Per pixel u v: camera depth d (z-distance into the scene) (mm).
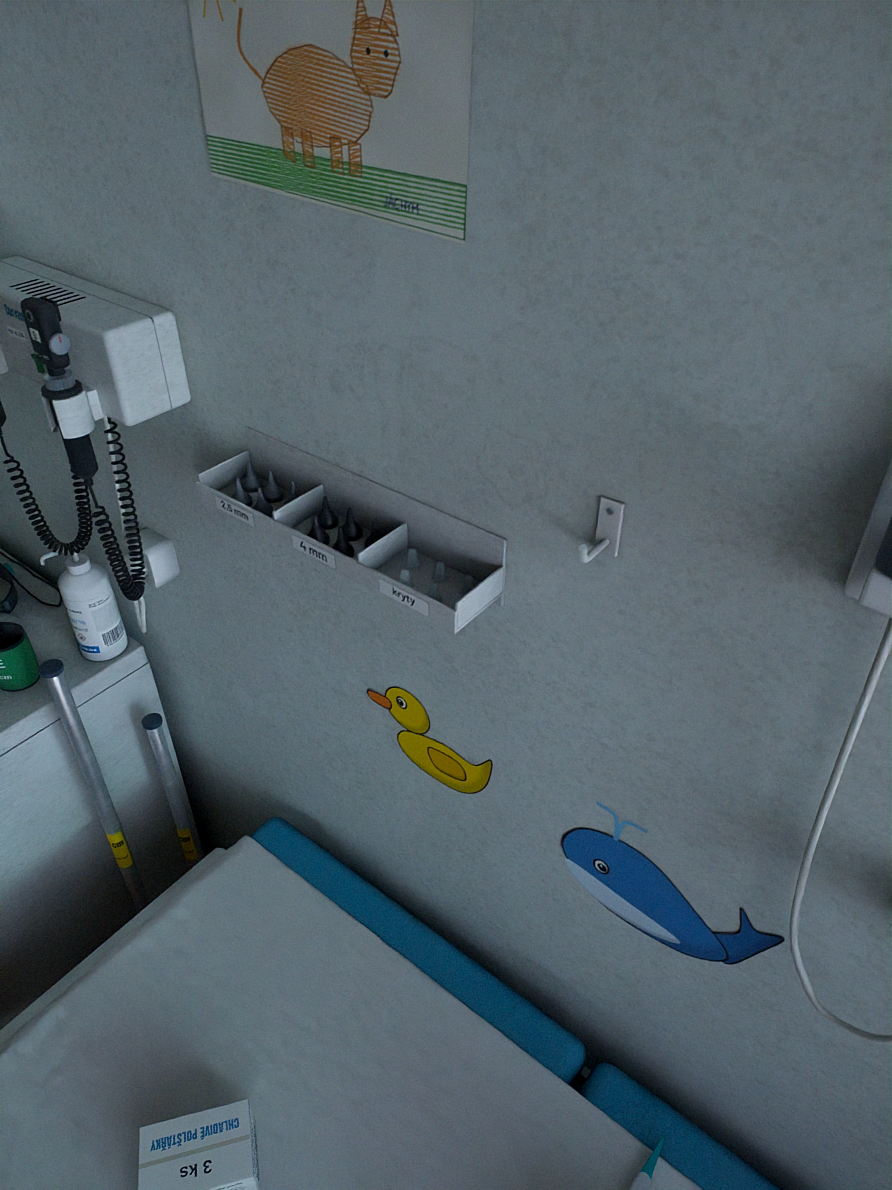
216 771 1550
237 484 922
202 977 1151
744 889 817
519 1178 968
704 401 596
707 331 570
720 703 722
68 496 1363
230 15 689
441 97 607
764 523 613
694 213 538
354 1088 1042
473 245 653
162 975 1153
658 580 699
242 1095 1035
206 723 1467
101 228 947
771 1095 956
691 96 506
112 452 1060
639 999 1030
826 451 559
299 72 674
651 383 615
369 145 666
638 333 602
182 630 1340
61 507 1403
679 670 733
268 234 787
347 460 876
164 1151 932
